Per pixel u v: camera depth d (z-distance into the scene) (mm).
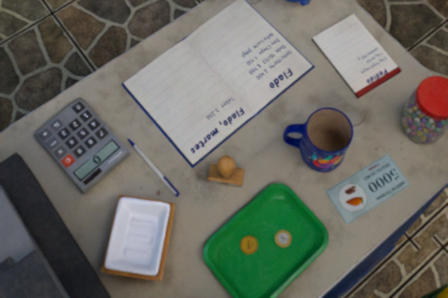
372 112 1250
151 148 1204
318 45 1316
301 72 1285
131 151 1200
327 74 1291
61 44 2339
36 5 2424
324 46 1316
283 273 1090
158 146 1206
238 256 1103
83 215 1137
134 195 1157
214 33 1327
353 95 1268
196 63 1292
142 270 1046
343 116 1143
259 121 1236
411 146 1215
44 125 1210
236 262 1098
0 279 920
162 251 1074
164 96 1252
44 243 1017
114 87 1268
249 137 1219
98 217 1136
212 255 1098
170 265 1096
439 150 1212
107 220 1134
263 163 1193
